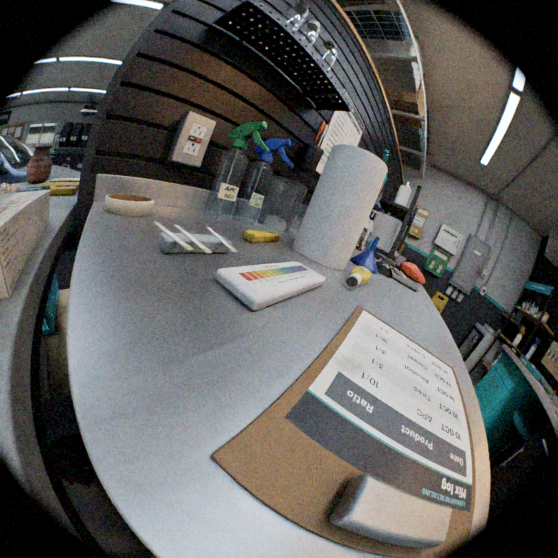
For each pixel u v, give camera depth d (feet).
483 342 4.134
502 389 1.792
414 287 1.780
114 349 0.206
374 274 1.625
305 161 1.809
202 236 0.642
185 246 0.494
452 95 1.650
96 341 0.197
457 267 5.648
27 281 0.218
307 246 1.133
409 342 0.540
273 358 0.324
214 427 0.179
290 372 0.306
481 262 4.795
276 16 0.346
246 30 0.517
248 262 0.717
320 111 1.659
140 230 0.629
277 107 1.325
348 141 2.306
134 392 0.171
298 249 1.189
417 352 0.492
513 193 2.650
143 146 0.863
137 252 0.474
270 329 0.399
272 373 0.292
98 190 0.773
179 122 0.923
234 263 0.659
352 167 0.890
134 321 0.269
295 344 0.381
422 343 0.606
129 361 0.204
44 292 0.520
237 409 0.213
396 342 0.509
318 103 1.482
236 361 0.289
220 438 0.168
